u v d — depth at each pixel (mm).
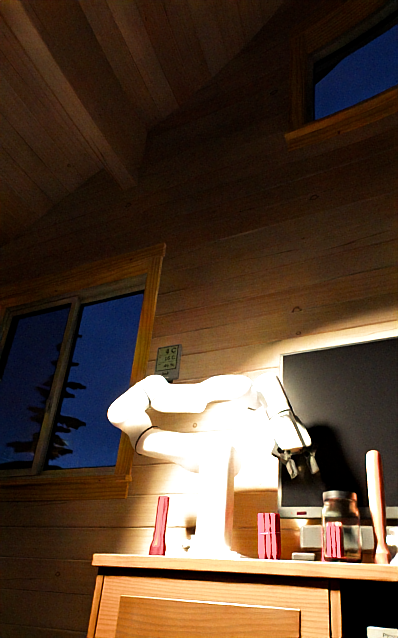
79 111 2050
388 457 1187
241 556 985
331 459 1246
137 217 2280
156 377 1206
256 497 1429
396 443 1193
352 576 807
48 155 2440
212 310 1825
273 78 2263
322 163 1899
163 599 946
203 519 1075
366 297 1560
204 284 1906
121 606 978
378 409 1249
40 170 2478
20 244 2639
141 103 2437
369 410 1258
